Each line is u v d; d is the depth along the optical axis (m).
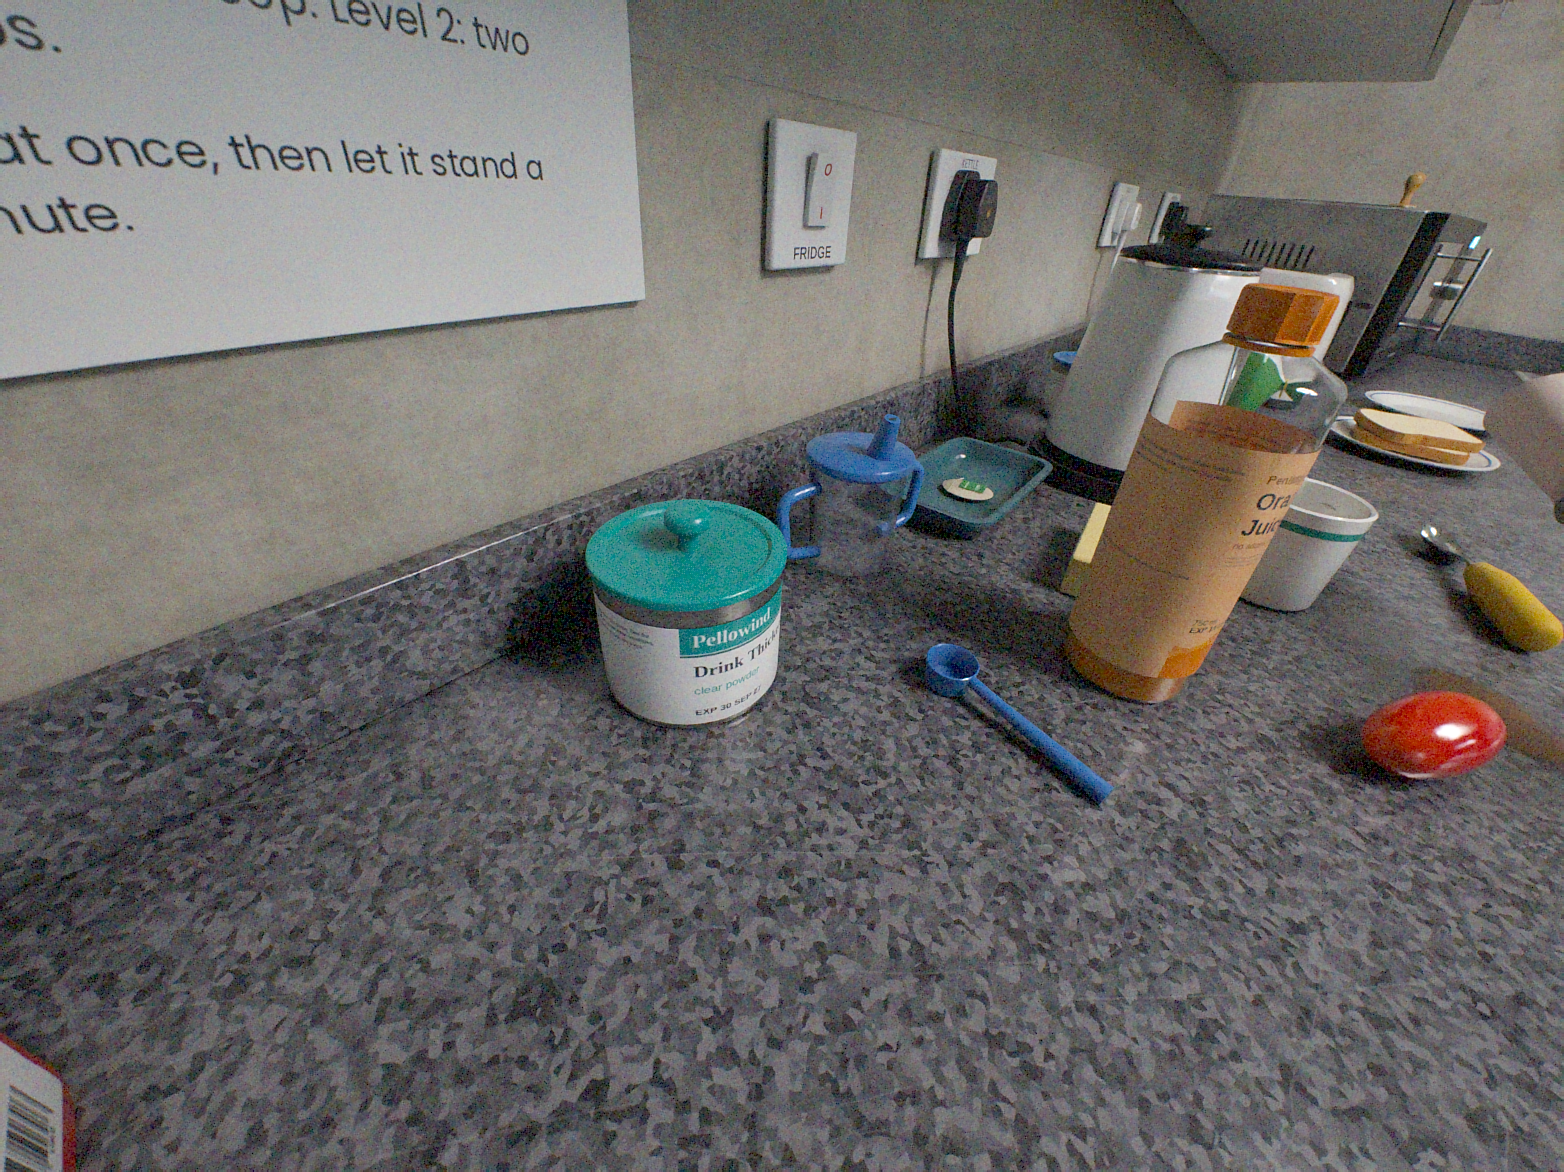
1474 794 0.311
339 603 0.273
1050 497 0.591
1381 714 0.314
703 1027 0.206
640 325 0.362
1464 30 1.230
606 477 0.387
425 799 0.273
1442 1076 0.205
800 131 0.383
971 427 0.753
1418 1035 0.216
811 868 0.257
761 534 0.329
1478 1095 0.201
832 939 0.233
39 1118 0.161
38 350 0.185
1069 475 0.598
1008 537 0.516
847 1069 0.199
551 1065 0.195
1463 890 0.265
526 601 0.352
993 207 0.550
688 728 0.316
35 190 0.173
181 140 0.191
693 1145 0.181
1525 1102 0.200
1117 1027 0.213
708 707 0.310
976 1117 0.190
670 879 0.249
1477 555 0.546
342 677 0.287
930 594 0.436
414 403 0.283
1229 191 1.577
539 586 0.355
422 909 0.233
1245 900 0.256
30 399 0.192
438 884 0.241
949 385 0.681
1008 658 0.381
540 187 0.282
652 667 0.294
